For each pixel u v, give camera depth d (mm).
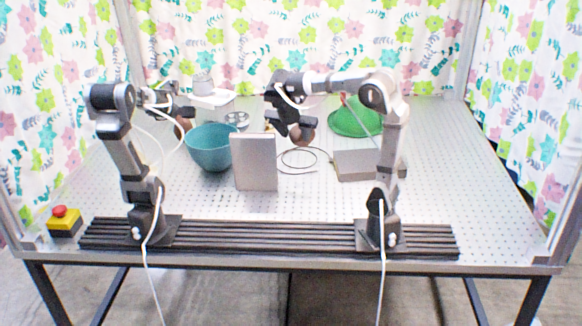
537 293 1144
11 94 1215
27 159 1261
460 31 1784
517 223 1212
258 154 1303
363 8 1756
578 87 1035
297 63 1899
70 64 1491
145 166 1076
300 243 1133
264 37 1862
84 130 1609
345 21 1777
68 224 1197
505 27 1485
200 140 1518
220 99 1629
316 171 1454
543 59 1226
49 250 1183
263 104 1909
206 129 1520
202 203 1335
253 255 1143
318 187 1386
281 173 1459
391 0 1742
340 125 1676
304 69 1905
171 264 1182
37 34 1307
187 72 1948
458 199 1310
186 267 1185
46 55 1354
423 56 1857
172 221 1213
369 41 1823
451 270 1106
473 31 1717
